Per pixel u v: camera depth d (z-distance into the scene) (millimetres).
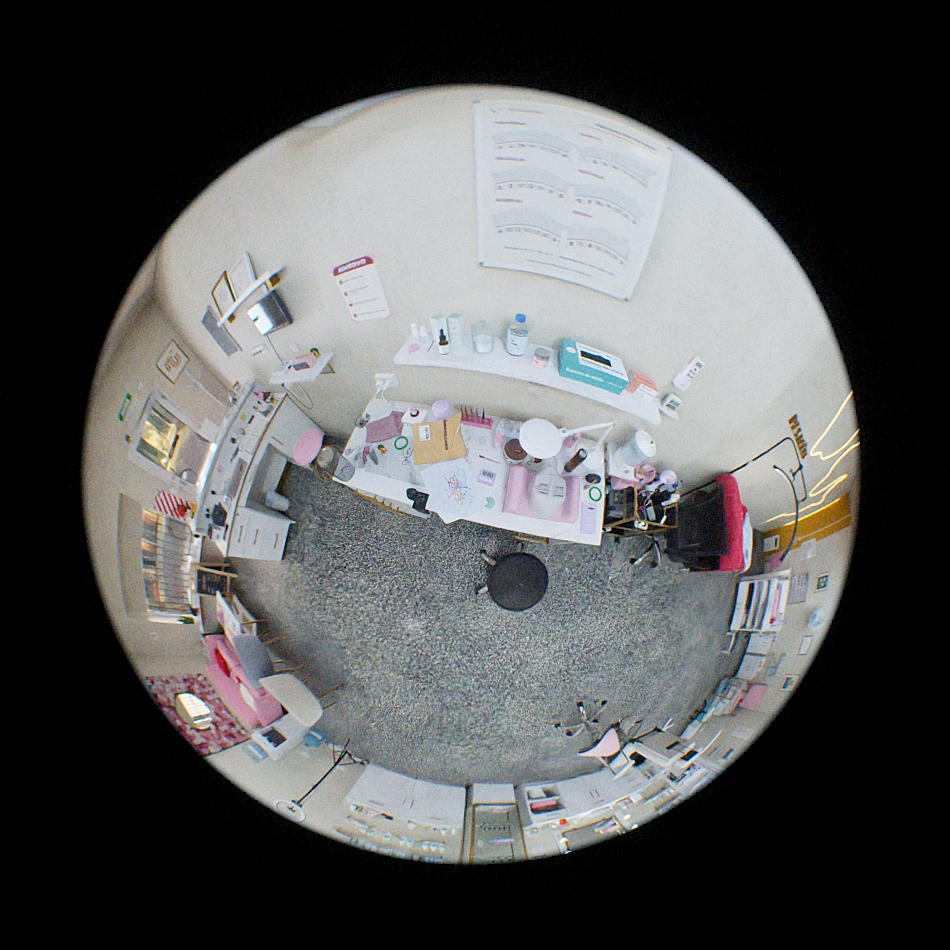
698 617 1019
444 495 925
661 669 878
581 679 1051
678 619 1095
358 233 256
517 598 964
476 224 256
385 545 1571
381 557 1535
